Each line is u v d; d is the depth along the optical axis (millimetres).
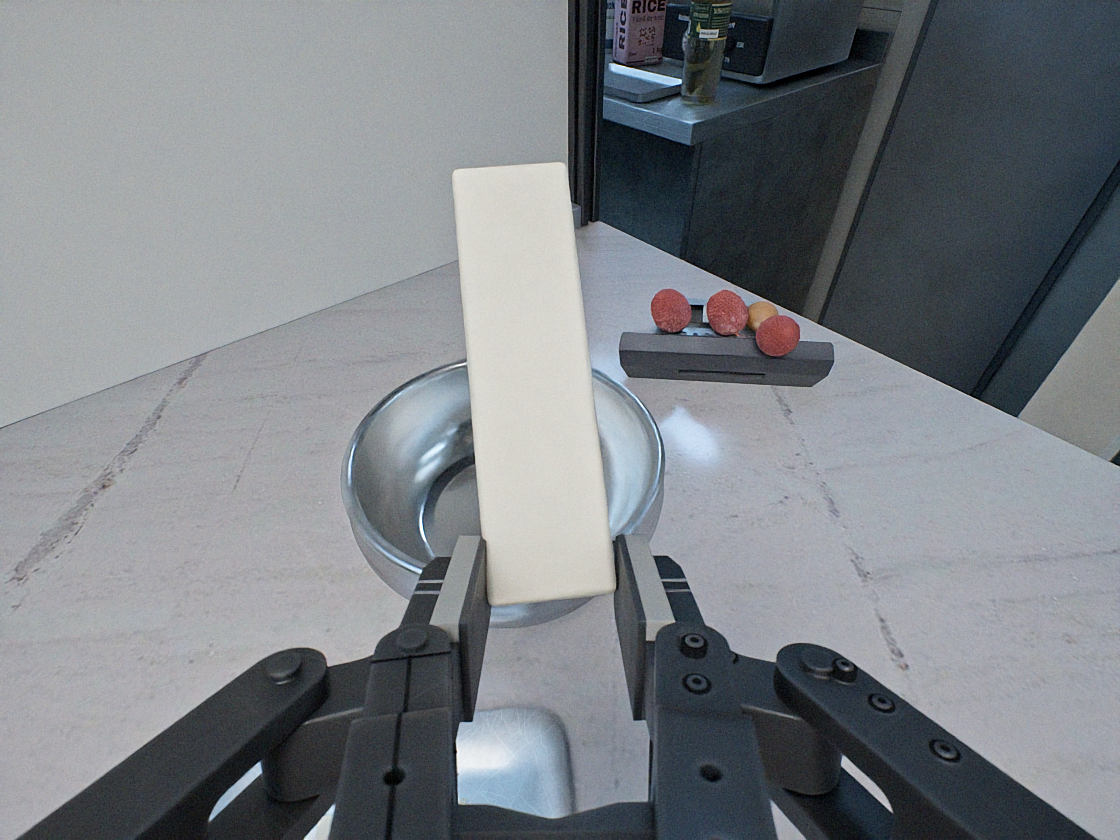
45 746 300
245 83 458
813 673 87
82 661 332
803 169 1421
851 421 471
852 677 86
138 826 64
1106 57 1112
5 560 383
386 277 630
